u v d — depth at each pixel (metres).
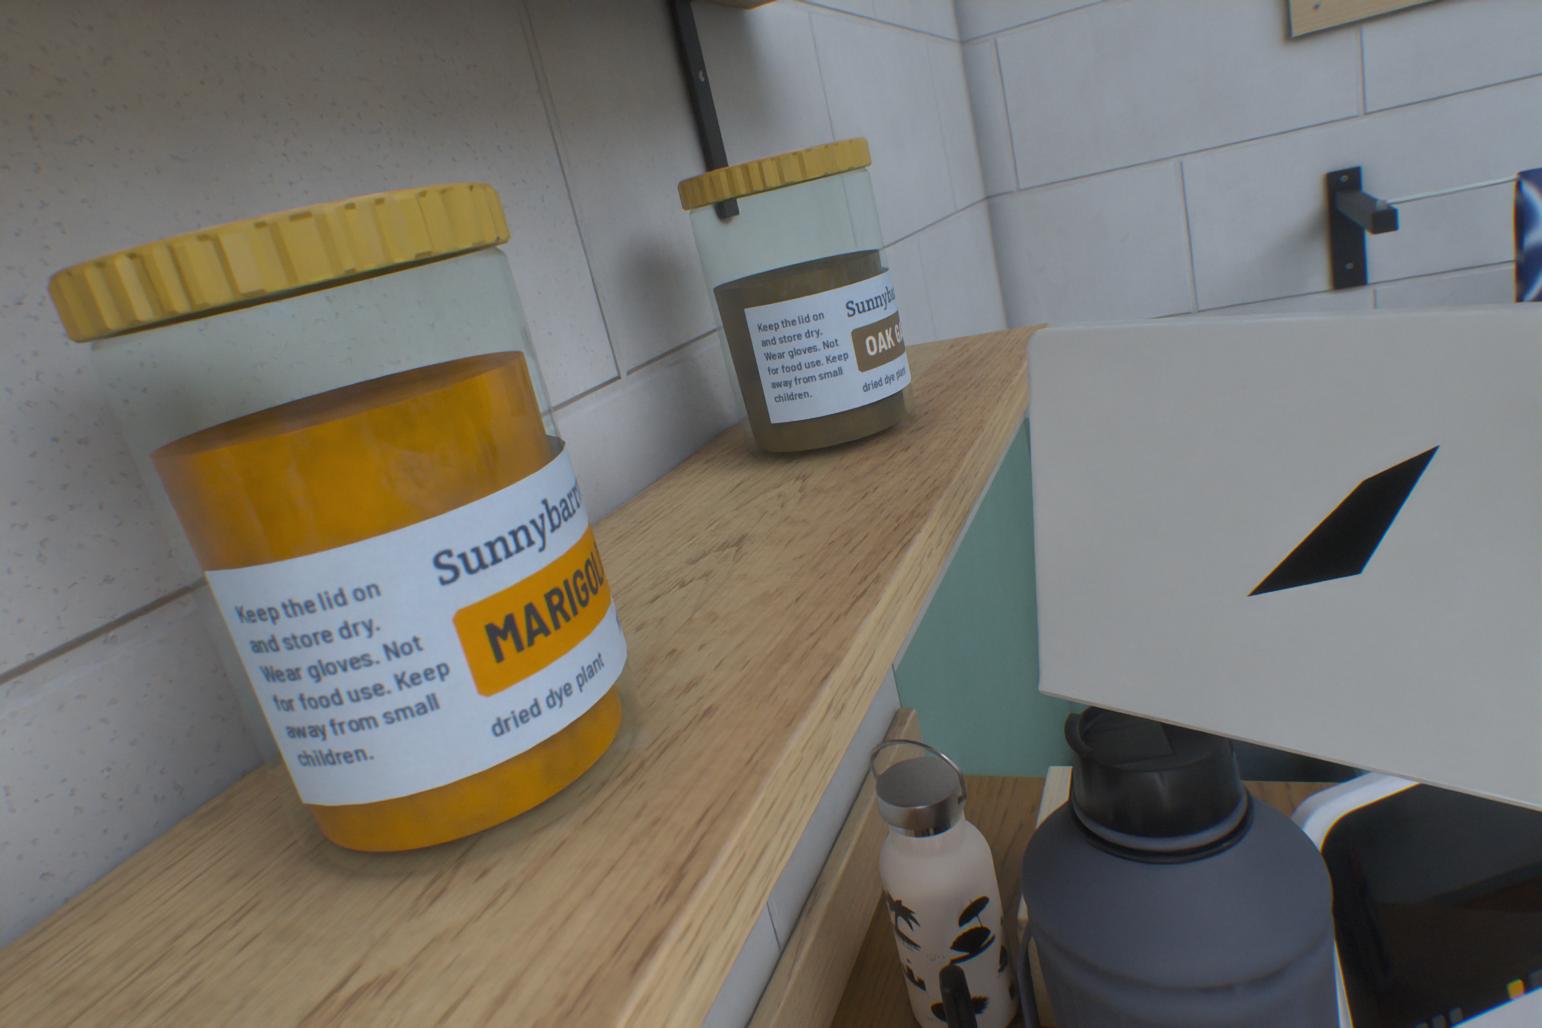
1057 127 1.446
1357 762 0.332
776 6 0.795
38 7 0.280
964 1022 0.493
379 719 0.220
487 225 0.229
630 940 0.195
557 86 0.507
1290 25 1.292
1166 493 0.357
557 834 0.237
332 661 0.216
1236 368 0.331
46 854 0.261
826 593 0.341
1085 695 0.399
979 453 0.477
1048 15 1.400
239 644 0.221
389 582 0.213
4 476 0.260
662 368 0.576
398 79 0.404
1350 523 0.317
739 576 0.376
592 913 0.206
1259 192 1.381
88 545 0.277
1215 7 1.325
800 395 0.500
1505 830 0.511
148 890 0.256
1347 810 0.491
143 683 0.288
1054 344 0.374
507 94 0.469
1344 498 0.317
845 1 0.963
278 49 0.352
